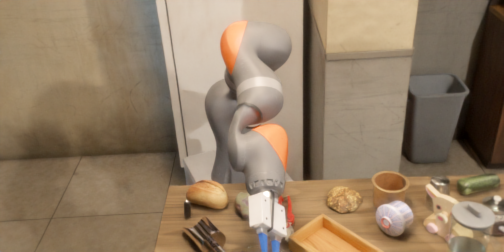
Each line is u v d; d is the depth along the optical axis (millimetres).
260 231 1286
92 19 2973
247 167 1392
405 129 3195
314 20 2188
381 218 1624
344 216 1722
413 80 3108
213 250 1594
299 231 1595
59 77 3155
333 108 2007
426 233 1639
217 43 2363
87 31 3009
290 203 1765
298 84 2469
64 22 2983
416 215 1711
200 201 1757
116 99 3230
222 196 1761
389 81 1950
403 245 1600
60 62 3106
